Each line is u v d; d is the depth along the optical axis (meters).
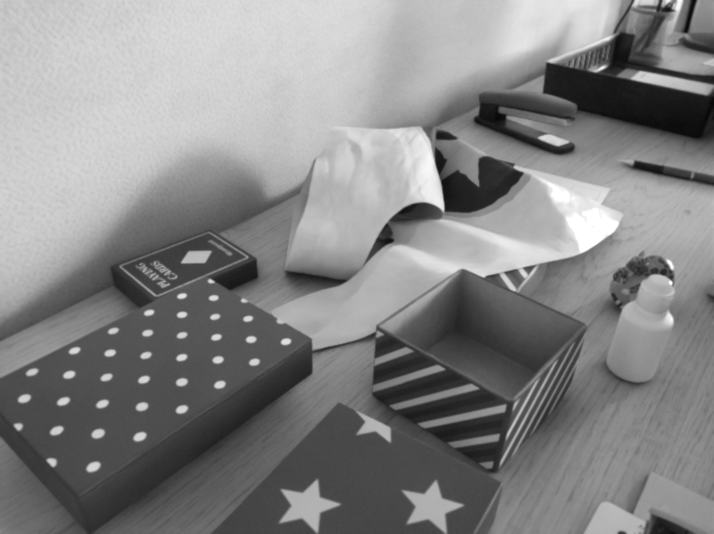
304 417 0.383
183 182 0.543
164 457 0.306
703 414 0.397
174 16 0.477
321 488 0.274
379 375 0.386
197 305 0.393
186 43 0.495
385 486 0.276
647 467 0.359
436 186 0.529
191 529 0.314
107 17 0.434
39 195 0.439
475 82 0.934
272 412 0.385
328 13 0.618
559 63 0.966
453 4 0.805
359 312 0.465
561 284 0.521
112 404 0.318
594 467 0.358
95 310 0.466
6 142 0.408
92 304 0.473
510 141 0.804
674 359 0.443
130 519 0.318
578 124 0.873
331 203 0.507
